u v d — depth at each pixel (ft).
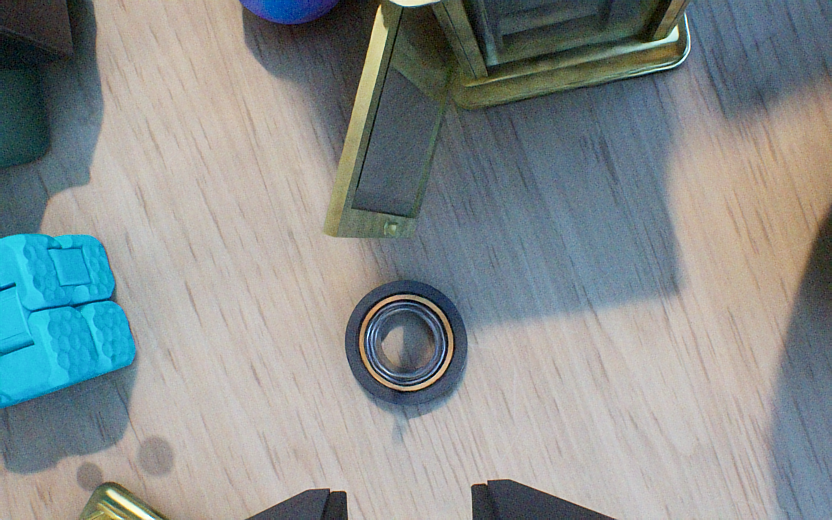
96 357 0.723
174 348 0.790
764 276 0.700
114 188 0.798
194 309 0.786
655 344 0.715
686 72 0.708
